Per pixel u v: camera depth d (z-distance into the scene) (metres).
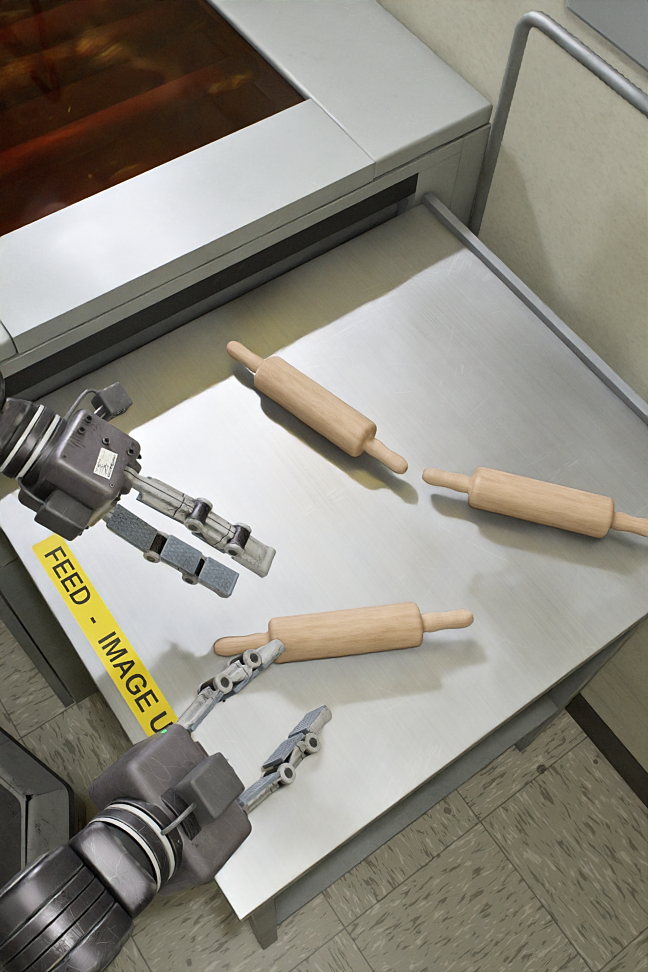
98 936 0.541
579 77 0.989
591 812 1.739
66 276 0.954
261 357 1.039
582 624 0.902
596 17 0.765
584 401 1.028
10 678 1.817
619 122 0.974
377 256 1.117
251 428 0.994
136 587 0.902
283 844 0.795
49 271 0.956
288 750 0.738
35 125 1.355
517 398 1.026
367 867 1.677
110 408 0.799
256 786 0.708
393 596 0.908
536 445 0.998
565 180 1.085
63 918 0.538
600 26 0.766
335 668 0.871
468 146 1.138
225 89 1.281
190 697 0.853
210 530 0.776
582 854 1.702
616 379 1.029
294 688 0.861
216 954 1.601
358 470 0.975
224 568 0.854
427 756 0.836
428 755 0.836
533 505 0.922
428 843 1.701
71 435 0.733
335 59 1.133
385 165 1.067
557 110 1.039
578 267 1.143
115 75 1.373
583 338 1.205
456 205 1.222
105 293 0.947
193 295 1.034
